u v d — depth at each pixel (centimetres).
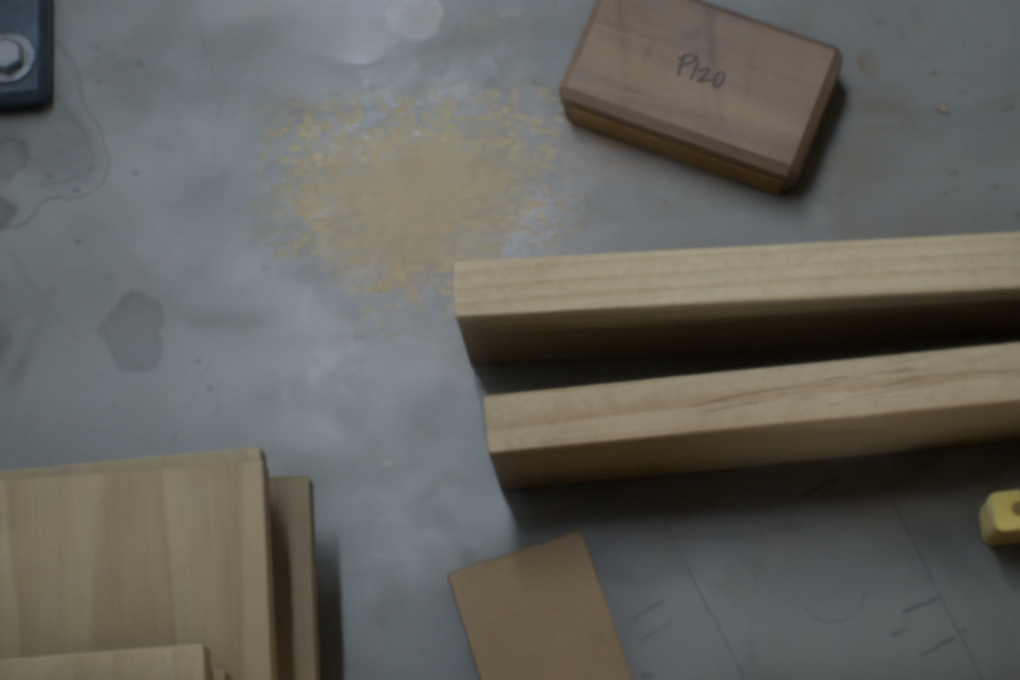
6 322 101.4
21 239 102.4
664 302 92.0
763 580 96.3
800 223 100.4
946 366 90.6
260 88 103.7
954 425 93.4
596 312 92.5
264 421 99.5
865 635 95.4
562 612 94.6
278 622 90.9
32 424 100.1
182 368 100.3
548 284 92.5
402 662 96.3
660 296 92.1
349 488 98.4
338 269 101.2
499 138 102.3
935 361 90.7
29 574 87.3
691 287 92.1
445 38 103.8
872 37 102.6
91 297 101.5
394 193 101.9
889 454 97.4
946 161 100.8
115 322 101.1
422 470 98.5
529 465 93.6
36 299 101.6
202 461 91.2
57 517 87.8
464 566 97.2
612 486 97.8
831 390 90.6
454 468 98.4
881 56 102.3
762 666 95.3
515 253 100.9
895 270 91.8
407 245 101.2
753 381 90.9
